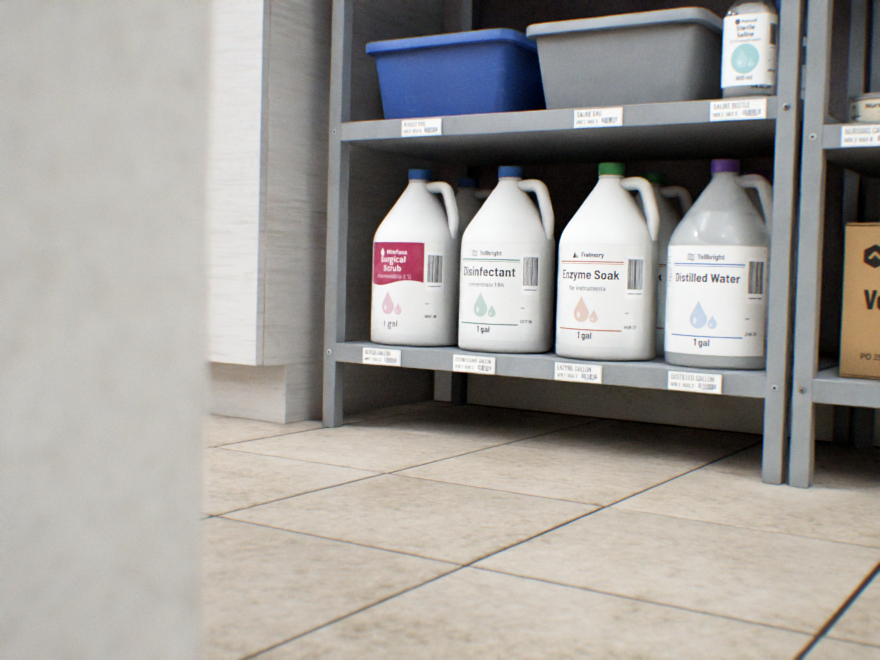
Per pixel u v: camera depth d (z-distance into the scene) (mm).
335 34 1755
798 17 1363
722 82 1445
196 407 310
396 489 1290
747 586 924
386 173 2019
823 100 1349
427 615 821
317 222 1853
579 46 1563
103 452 282
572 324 1566
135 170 287
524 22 2066
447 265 1739
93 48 273
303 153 1813
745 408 1837
